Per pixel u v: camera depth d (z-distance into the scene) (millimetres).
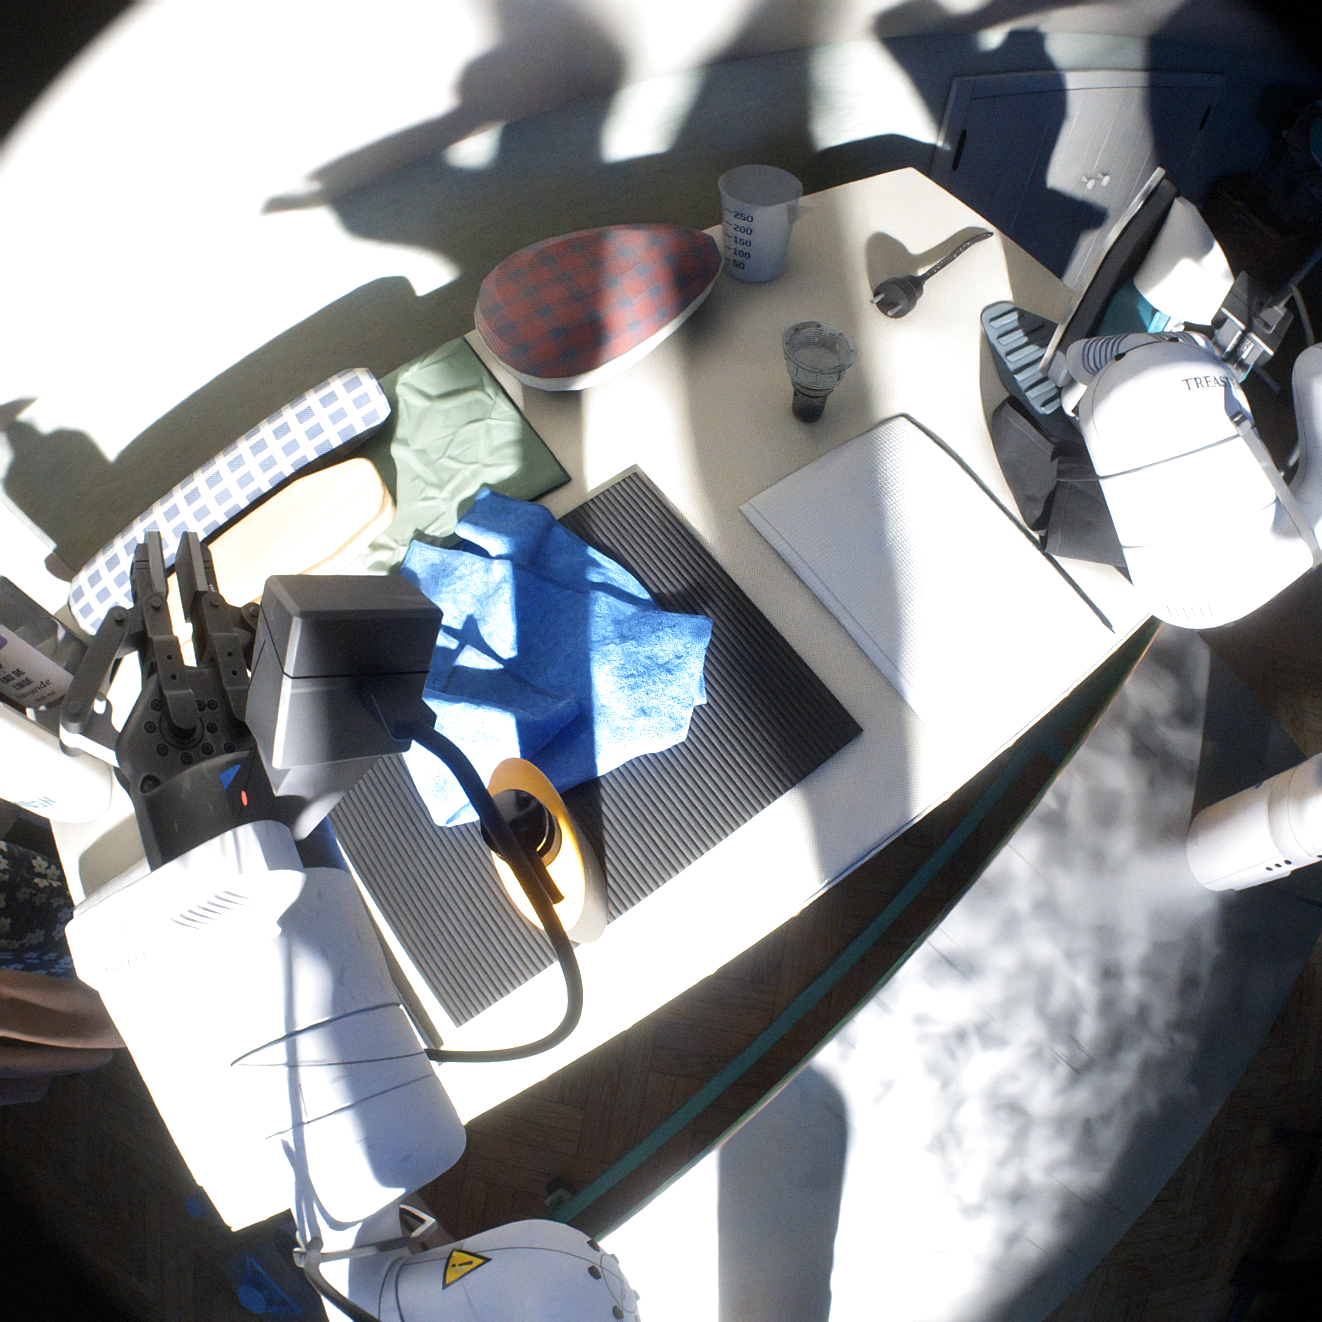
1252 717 735
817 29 624
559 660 520
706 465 596
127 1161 982
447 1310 167
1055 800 701
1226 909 655
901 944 1223
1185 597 237
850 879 1264
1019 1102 594
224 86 256
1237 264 1645
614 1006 452
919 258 704
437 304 760
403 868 475
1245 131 1375
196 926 171
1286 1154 1013
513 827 311
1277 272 1676
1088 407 249
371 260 657
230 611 296
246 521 526
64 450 558
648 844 486
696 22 503
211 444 700
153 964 175
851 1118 593
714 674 529
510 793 319
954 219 737
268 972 200
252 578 508
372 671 181
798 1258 541
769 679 528
